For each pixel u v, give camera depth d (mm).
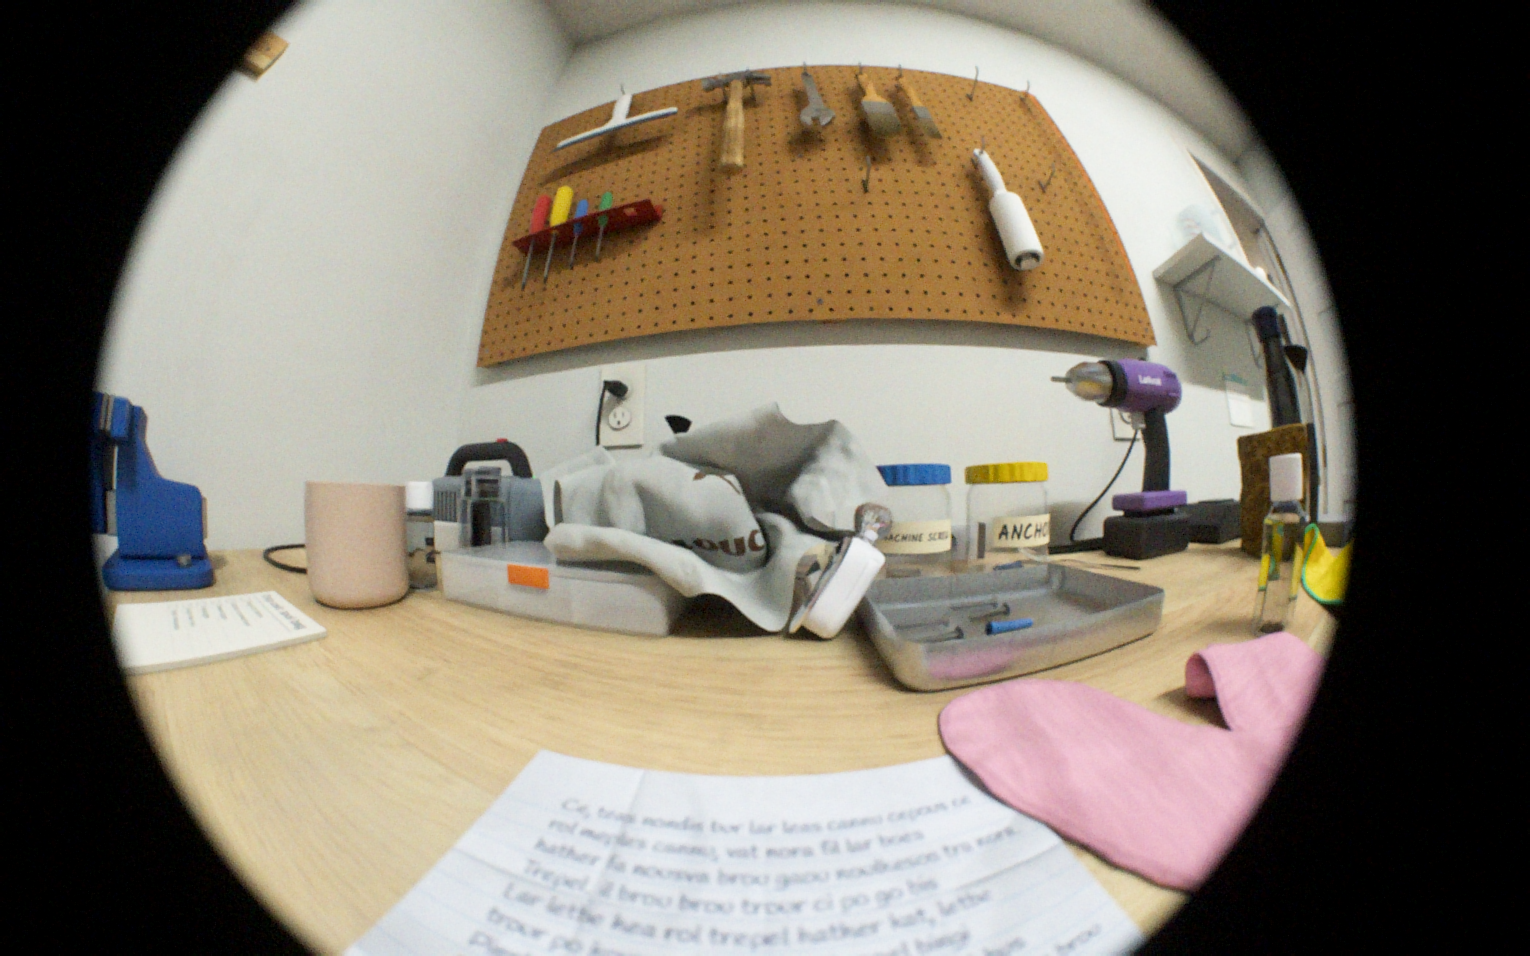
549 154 576
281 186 156
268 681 56
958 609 200
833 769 81
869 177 434
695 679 141
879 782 71
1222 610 71
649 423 501
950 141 407
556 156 570
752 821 62
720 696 127
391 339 429
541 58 561
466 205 523
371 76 189
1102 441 363
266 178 124
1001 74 395
